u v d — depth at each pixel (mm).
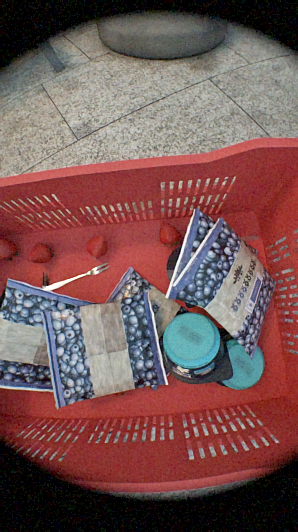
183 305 401
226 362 314
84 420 344
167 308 381
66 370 308
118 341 330
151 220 443
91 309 333
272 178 327
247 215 444
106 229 441
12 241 438
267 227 402
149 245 431
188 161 279
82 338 321
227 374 303
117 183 306
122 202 360
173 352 285
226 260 309
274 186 351
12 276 419
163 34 509
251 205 418
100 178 290
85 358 316
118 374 321
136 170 281
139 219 436
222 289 292
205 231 338
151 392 365
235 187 346
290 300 345
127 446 264
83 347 319
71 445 267
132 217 421
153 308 379
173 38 521
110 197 341
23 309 308
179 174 299
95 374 315
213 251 307
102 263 423
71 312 328
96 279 416
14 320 302
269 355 377
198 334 294
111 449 258
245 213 445
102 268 421
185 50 563
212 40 563
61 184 292
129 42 546
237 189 353
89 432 304
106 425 351
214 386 366
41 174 278
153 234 437
